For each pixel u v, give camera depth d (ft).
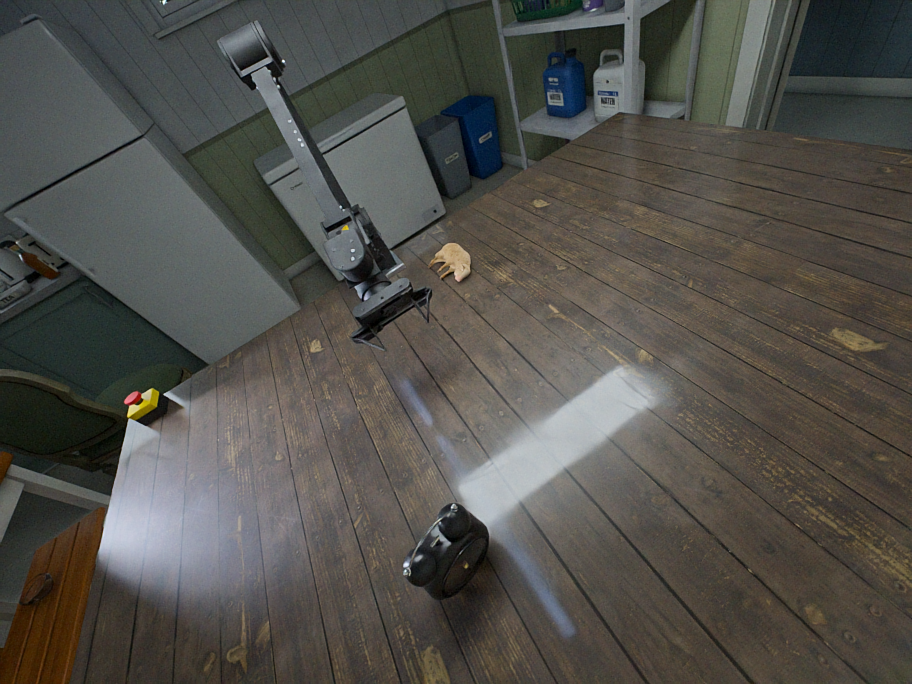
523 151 7.200
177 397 3.421
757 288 2.149
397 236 8.867
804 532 1.402
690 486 1.623
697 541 1.492
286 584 1.938
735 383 1.844
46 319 6.389
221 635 1.877
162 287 6.696
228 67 7.147
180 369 6.137
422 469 2.110
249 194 8.465
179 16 6.558
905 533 1.310
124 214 5.884
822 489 1.466
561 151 4.051
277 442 2.625
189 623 1.974
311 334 3.359
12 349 6.372
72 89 4.919
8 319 6.114
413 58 8.645
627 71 4.496
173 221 6.255
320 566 1.940
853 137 6.366
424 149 9.055
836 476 1.477
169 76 6.811
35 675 3.261
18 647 3.510
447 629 1.579
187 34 6.640
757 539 1.434
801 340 1.872
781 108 7.615
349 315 3.354
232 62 2.122
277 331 3.585
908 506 1.352
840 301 1.935
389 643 1.615
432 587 1.425
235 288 7.342
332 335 3.241
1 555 6.663
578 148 3.967
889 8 6.169
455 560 1.426
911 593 1.215
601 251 2.796
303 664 1.672
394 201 8.360
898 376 1.628
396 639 1.617
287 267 9.790
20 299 6.064
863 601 1.240
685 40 4.873
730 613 1.328
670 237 2.651
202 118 7.357
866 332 1.792
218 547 2.223
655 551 1.516
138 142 5.522
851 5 6.493
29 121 4.879
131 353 7.360
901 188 2.266
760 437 1.655
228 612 1.943
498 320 2.683
